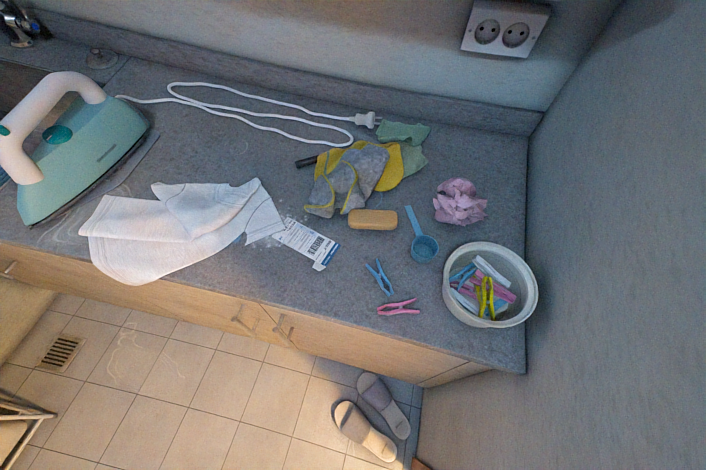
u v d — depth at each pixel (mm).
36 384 1290
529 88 673
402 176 651
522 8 548
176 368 1311
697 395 271
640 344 330
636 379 327
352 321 548
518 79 662
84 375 1303
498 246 543
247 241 615
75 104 657
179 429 1219
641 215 367
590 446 367
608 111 480
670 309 308
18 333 1345
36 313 1387
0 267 1090
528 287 518
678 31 393
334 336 803
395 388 1282
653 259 338
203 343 1354
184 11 727
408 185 686
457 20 601
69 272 891
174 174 689
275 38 717
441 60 665
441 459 874
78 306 1426
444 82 701
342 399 1262
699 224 302
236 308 802
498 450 568
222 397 1264
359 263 598
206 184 676
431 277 587
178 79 824
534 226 611
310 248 611
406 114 774
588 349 398
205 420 1231
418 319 551
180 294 812
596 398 371
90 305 1427
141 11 757
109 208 644
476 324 526
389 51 675
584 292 427
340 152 709
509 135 754
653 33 435
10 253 838
